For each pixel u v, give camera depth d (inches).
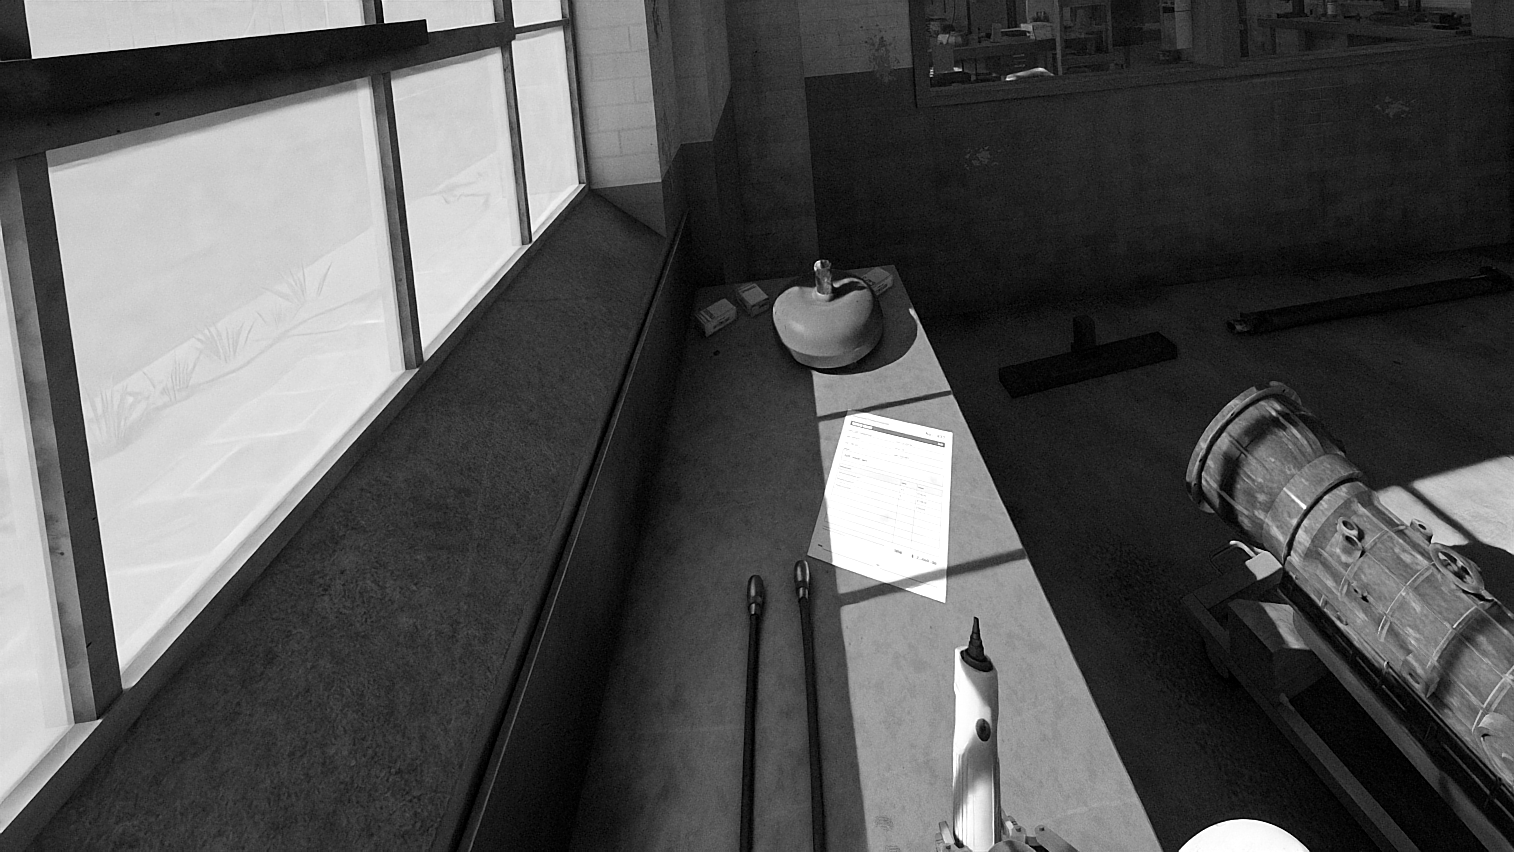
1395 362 81.63
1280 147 105.47
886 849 20.49
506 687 18.89
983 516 32.62
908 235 100.56
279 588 17.08
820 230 99.30
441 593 19.32
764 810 21.71
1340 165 106.56
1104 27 210.03
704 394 44.28
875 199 99.85
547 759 20.05
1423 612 36.97
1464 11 189.00
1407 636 36.90
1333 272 104.89
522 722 18.62
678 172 58.49
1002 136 101.23
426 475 22.15
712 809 21.85
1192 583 55.30
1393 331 88.05
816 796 21.69
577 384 30.39
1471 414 71.90
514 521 22.67
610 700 25.49
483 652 18.67
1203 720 45.41
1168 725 45.28
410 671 17.26
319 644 16.60
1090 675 48.84
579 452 27.02
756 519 33.57
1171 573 56.34
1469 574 38.41
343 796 14.58
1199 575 55.95
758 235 98.48
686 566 31.16
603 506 27.58
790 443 38.90
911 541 31.50
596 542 26.30
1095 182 102.91
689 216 59.48
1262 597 53.63
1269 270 106.23
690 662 26.69
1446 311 91.67
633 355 36.10
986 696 17.69
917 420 40.00
